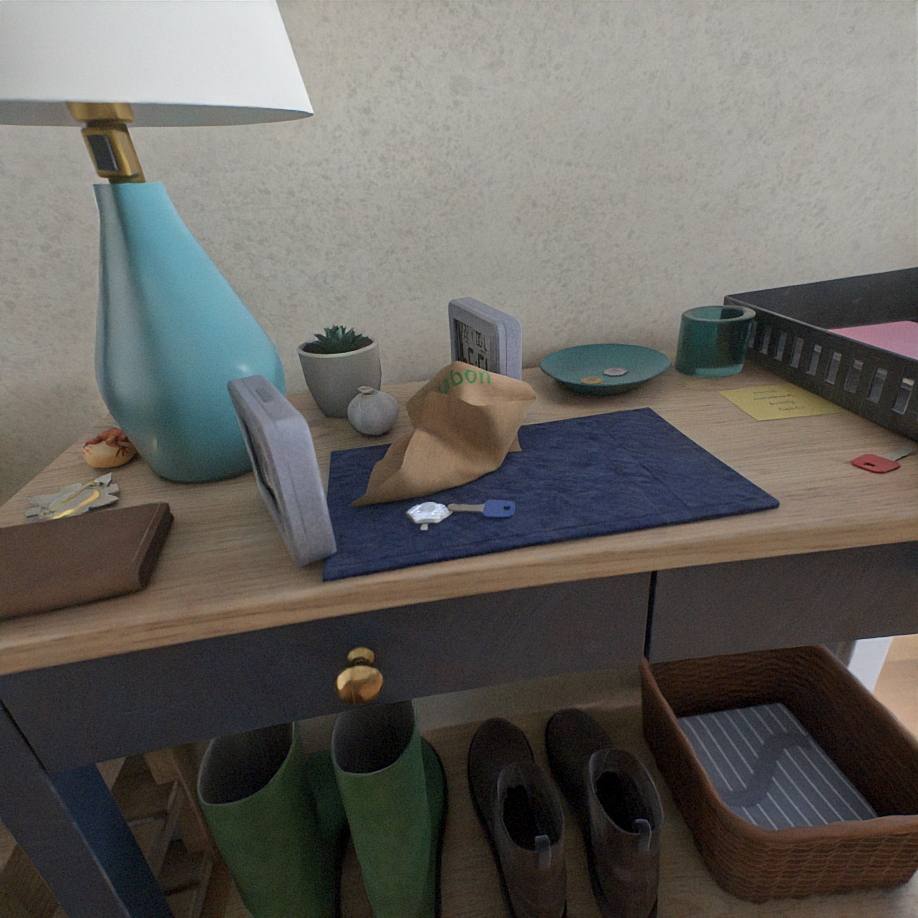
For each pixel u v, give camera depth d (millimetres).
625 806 834
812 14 597
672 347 739
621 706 1004
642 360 651
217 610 353
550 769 908
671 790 870
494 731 913
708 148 637
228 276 631
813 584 436
